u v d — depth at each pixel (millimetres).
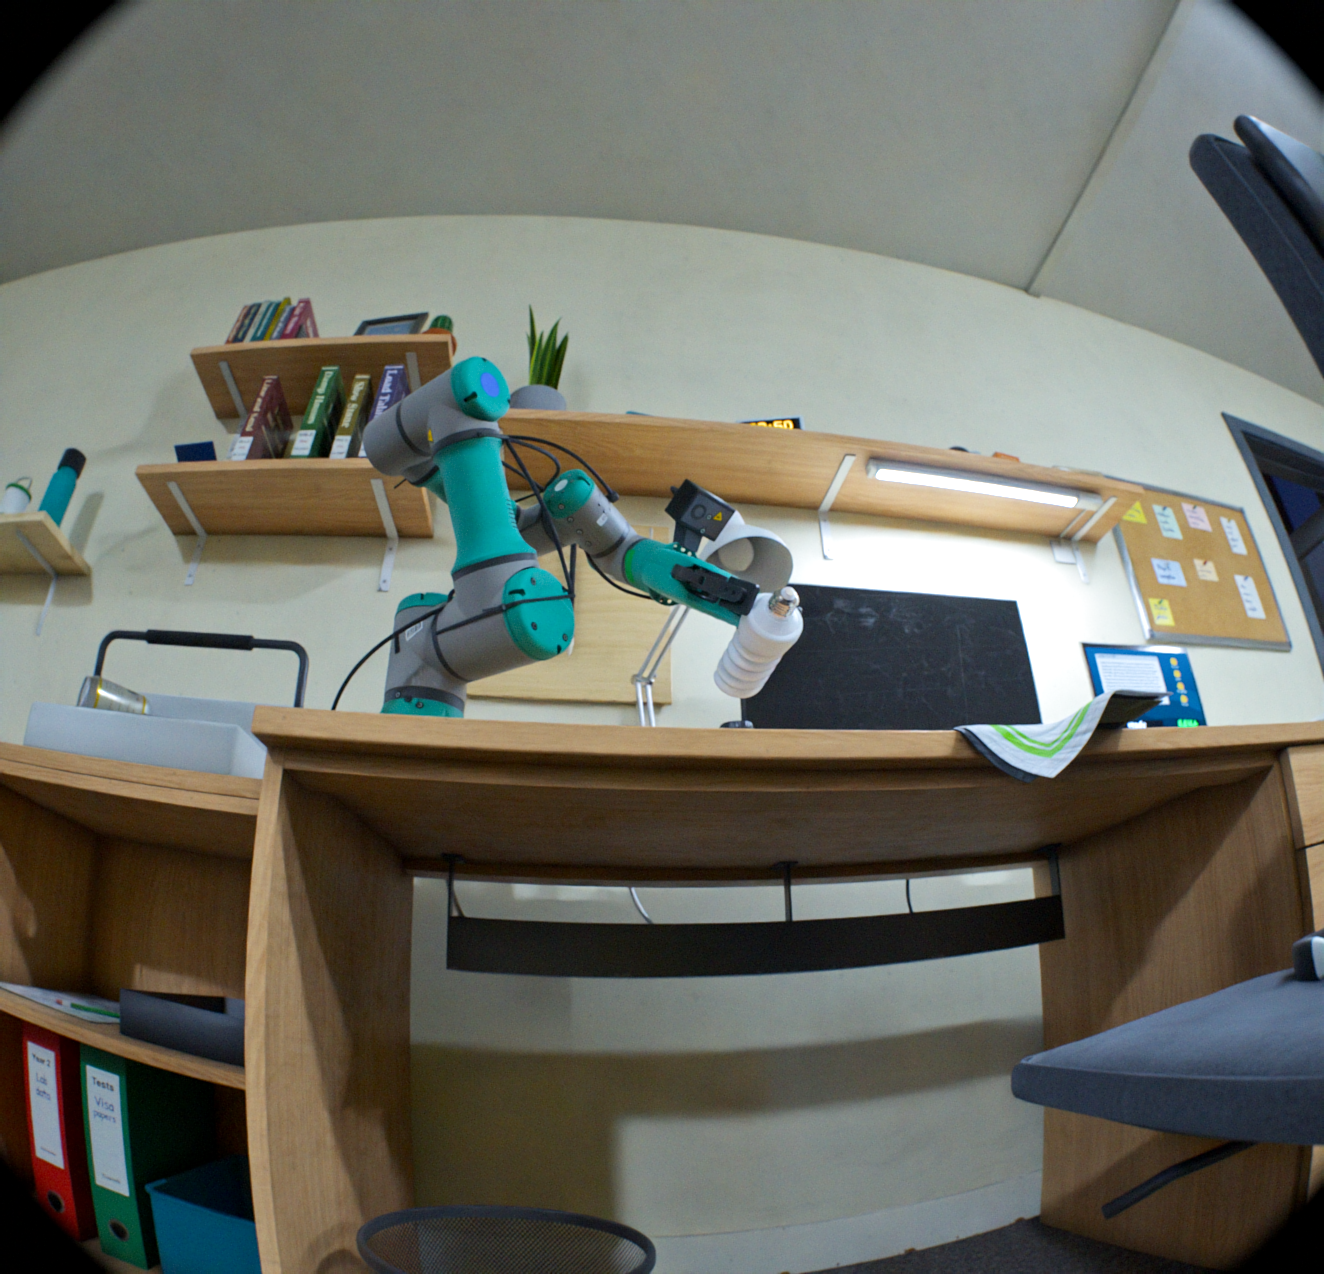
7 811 756
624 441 1361
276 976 505
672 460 1414
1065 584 1583
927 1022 1136
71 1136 553
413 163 1703
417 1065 1008
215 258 1736
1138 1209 703
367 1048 746
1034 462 1741
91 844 992
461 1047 1033
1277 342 2086
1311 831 635
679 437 1354
